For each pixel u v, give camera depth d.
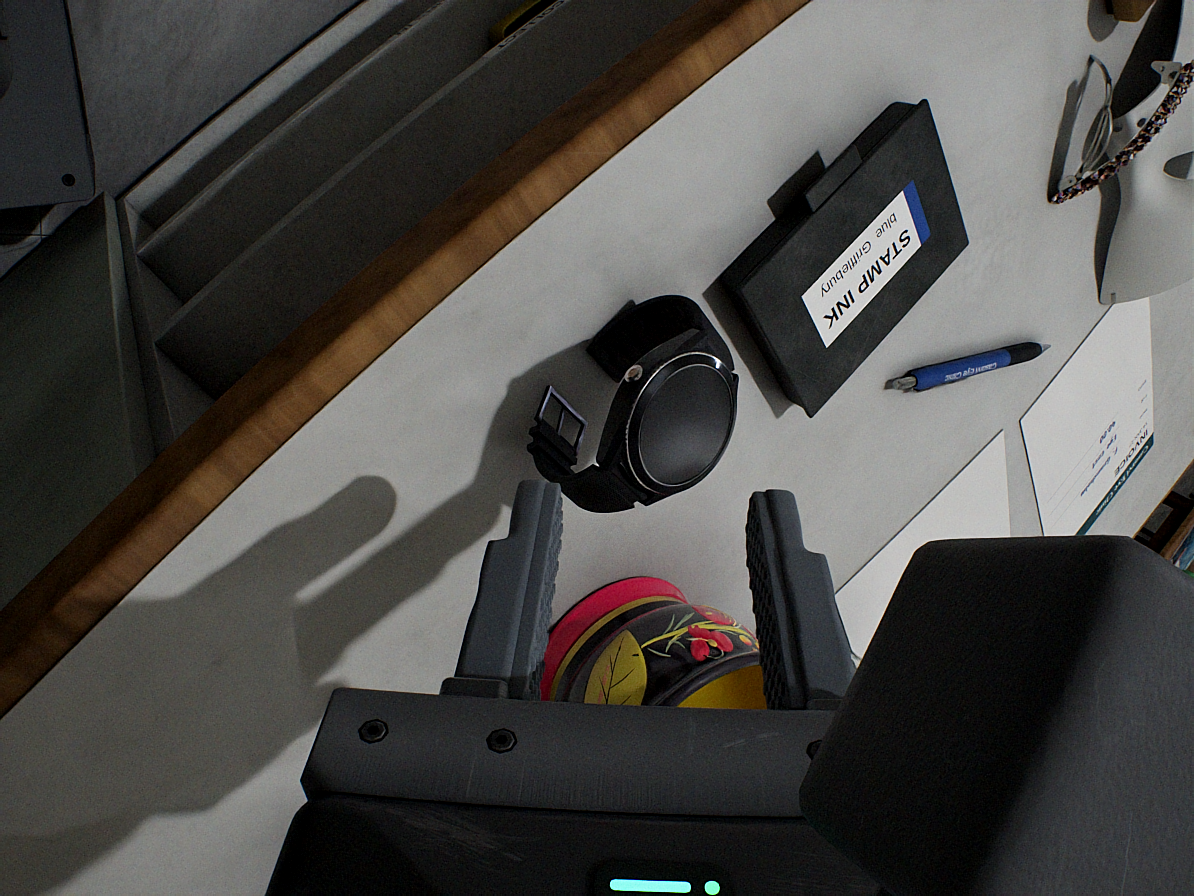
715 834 0.112
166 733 0.253
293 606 0.261
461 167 0.511
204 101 0.930
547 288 0.263
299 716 0.281
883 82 0.303
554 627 0.332
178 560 0.232
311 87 0.899
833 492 0.399
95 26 0.830
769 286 0.295
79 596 0.220
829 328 0.322
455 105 0.490
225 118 0.862
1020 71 0.344
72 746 0.236
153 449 0.347
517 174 0.250
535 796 0.117
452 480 0.275
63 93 0.620
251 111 0.874
